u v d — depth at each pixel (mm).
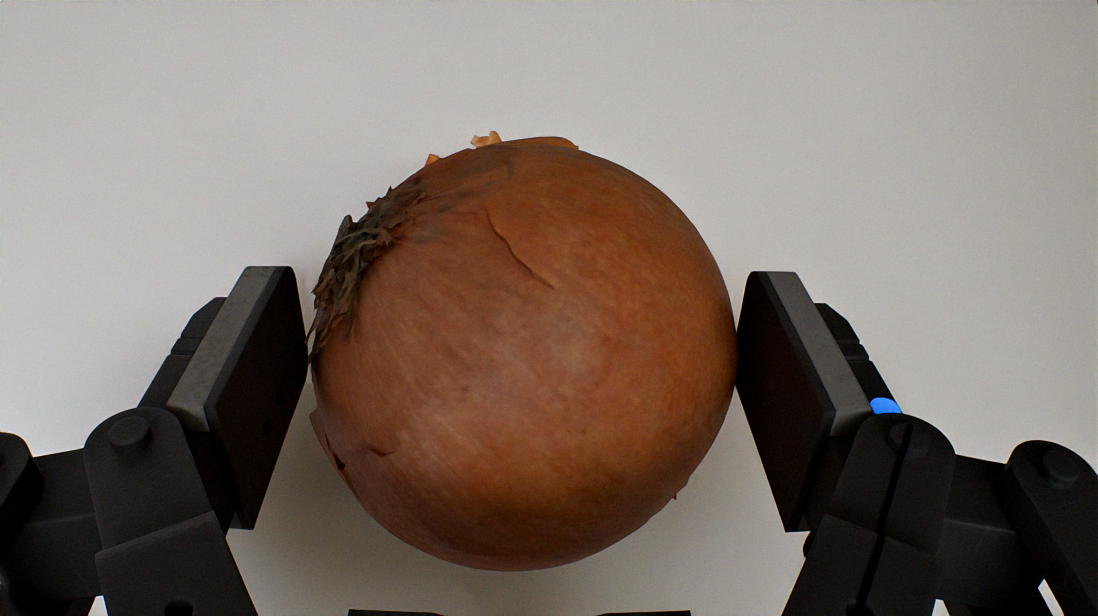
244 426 96
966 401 228
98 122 145
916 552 63
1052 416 246
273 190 158
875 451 81
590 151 187
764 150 207
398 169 169
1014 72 258
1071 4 283
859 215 217
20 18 140
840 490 76
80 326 141
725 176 201
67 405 138
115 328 143
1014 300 242
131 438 77
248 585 148
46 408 136
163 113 151
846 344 108
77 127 143
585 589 175
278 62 161
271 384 107
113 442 76
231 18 158
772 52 212
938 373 224
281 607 150
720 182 200
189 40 154
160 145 150
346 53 167
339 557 155
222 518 90
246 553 148
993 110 249
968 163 240
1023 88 259
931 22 241
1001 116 251
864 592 59
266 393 105
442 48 175
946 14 245
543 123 183
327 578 154
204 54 155
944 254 230
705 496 189
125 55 148
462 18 178
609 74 191
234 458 92
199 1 155
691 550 186
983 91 248
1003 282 241
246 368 97
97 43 146
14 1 139
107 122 146
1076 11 284
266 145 158
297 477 154
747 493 194
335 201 163
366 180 166
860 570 61
